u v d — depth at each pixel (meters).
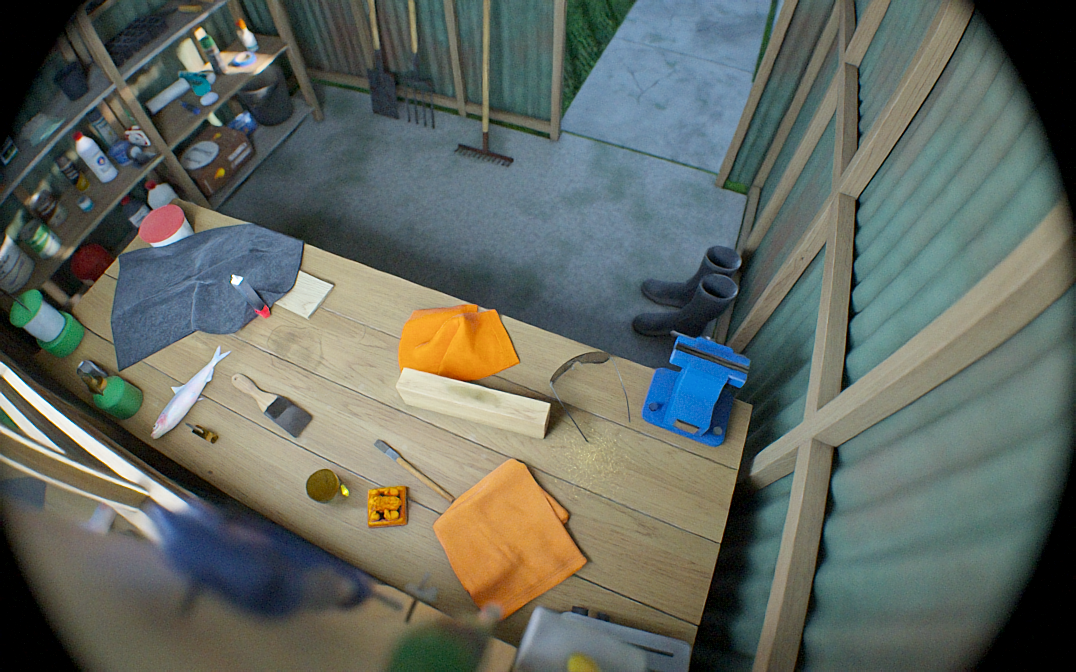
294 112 2.720
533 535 0.869
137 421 0.990
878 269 0.800
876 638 0.462
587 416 0.991
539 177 2.573
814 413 0.760
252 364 1.058
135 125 2.011
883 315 0.754
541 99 2.579
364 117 2.854
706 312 1.851
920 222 0.693
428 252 2.328
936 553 0.429
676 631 0.796
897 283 0.716
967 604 0.368
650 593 0.828
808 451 0.735
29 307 0.943
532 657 0.374
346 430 0.982
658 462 0.943
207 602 0.205
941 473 0.484
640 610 0.815
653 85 2.990
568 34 3.281
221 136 2.395
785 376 1.140
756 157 2.348
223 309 1.126
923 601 0.434
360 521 0.893
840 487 0.685
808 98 1.939
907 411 0.588
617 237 2.362
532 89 2.557
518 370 1.044
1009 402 0.402
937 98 0.727
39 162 1.761
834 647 0.537
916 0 0.897
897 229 0.786
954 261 0.568
